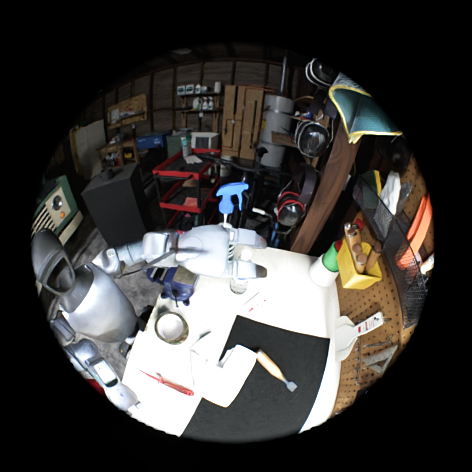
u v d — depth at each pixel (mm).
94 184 1119
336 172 420
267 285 595
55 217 1006
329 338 445
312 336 456
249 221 2247
